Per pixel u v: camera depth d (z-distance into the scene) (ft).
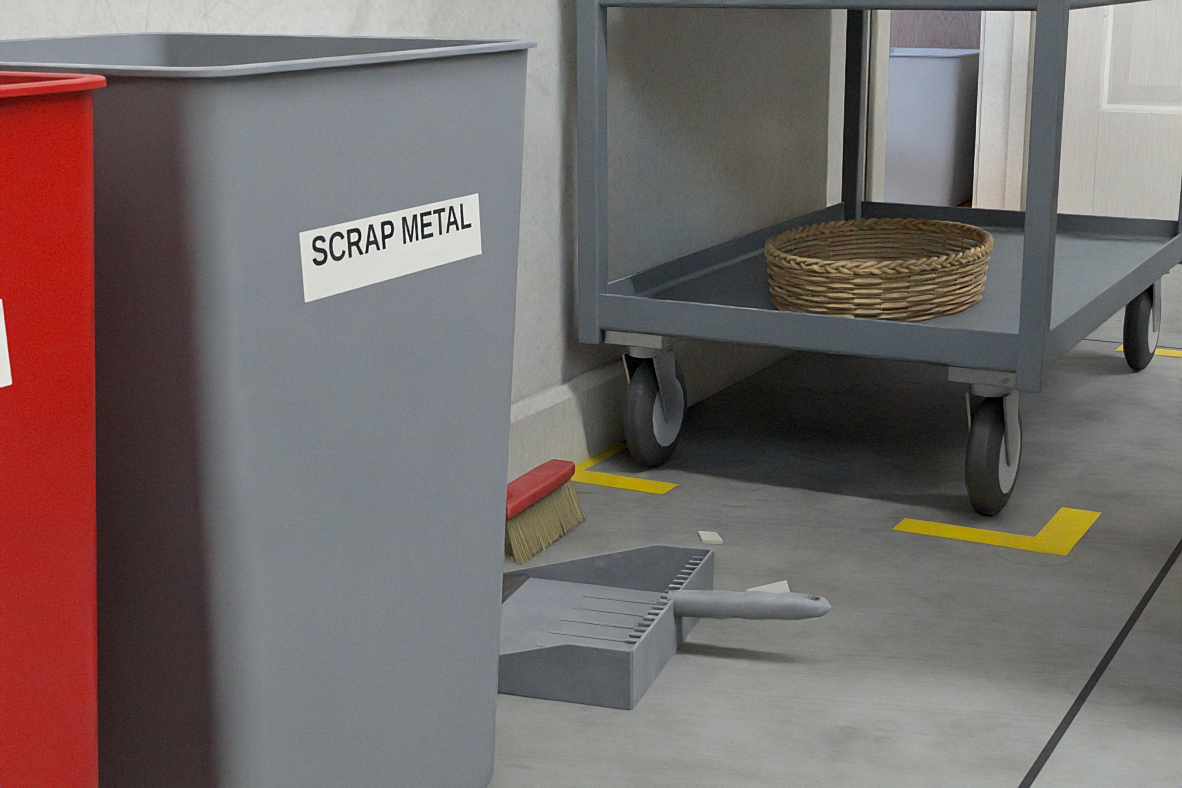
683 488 6.155
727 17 7.275
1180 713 4.313
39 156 2.452
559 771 4.022
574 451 6.417
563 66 6.115
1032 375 5.469
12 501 2.510
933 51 13.359
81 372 2.592
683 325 6.018
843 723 4.266
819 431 6.883
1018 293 6.609
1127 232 7.874
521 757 4.094
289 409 3.056
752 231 7.762
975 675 4.546
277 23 4.723
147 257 2.882
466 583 3.698
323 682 3.282
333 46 3.852
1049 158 5.299
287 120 2.927
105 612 3.153
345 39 3.833
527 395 6.151
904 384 7.629
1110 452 6.573
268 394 2.997
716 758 4.084
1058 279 6.889
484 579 3.764
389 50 3.785
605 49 5.992
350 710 3.379
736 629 4.865
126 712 3.196
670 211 7.003
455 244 3.436
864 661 4.640
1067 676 4.537
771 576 5.279
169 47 4.068
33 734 2.621
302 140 2.971
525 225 6.007
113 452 3.037
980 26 13.431
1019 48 12.061
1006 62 12.163
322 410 3.143
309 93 2.967
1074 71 11.808
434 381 3.461
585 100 6.000
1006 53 12.149
